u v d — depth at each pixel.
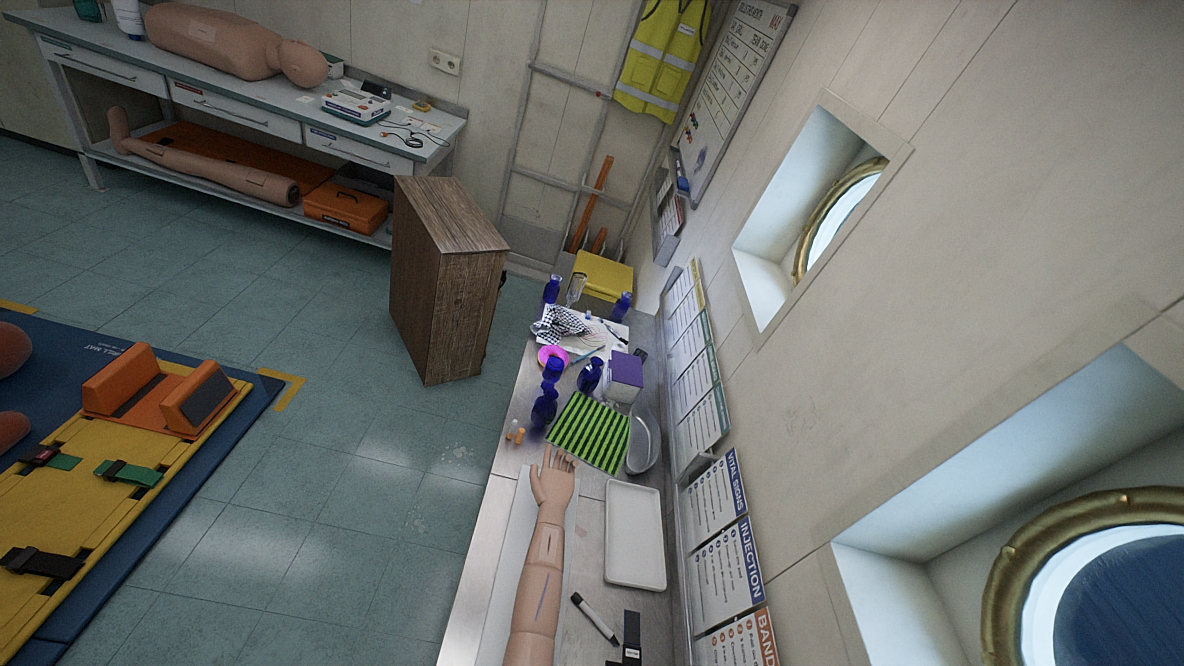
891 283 0.711
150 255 2.295
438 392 2.243
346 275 2.634
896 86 0.840
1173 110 0.432
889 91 0.855
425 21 2.444
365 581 1.574
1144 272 0.418
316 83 2.284
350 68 2.600
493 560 1.003
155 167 2.456
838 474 0.702
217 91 2.084
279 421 1.887
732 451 0.978
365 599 1.537
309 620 1.451
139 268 2.218
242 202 2.480
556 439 1.288
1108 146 0.476
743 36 1.847
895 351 0.665
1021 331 0.506
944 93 0.720
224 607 1.409
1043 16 0.592
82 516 1.400
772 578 0.779
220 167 2.431
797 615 0.700
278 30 2.523
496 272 1.965
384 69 2.607
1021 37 0.615
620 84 2.479
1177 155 0.420
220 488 1.641
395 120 2.406
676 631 0.998
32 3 2.094
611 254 3.239
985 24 0.681
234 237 2.572
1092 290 0.453
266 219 2.767
